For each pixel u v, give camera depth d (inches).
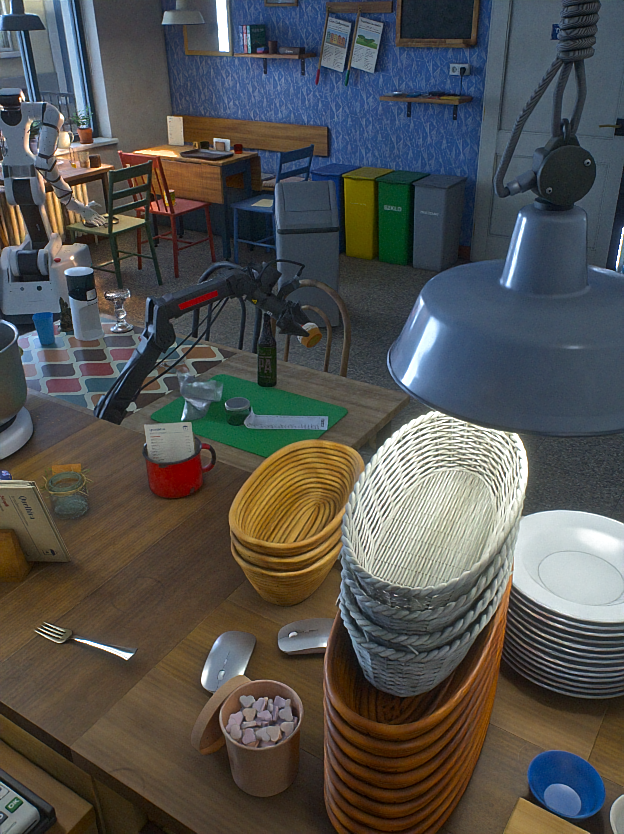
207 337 126.22
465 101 206.10
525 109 27.62
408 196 215.68
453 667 30.03
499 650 33.78
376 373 162.61
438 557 31.03
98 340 106.13
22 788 38.53
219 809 34.98
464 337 28.50
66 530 53.38
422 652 27.48
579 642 37.26
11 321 184.39
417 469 35.47
